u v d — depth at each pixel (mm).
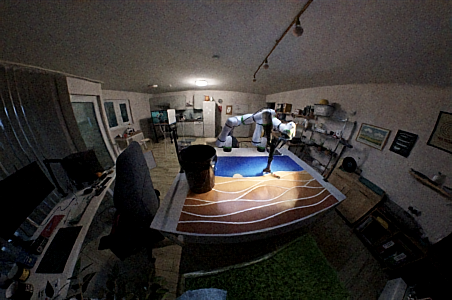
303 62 886
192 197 666
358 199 596
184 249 687
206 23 499
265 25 476
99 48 343
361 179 680
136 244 424
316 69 928
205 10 363
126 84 1647
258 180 882
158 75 1628
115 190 304
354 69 508
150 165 1919
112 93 1731
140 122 3239
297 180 845
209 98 4198
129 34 389
